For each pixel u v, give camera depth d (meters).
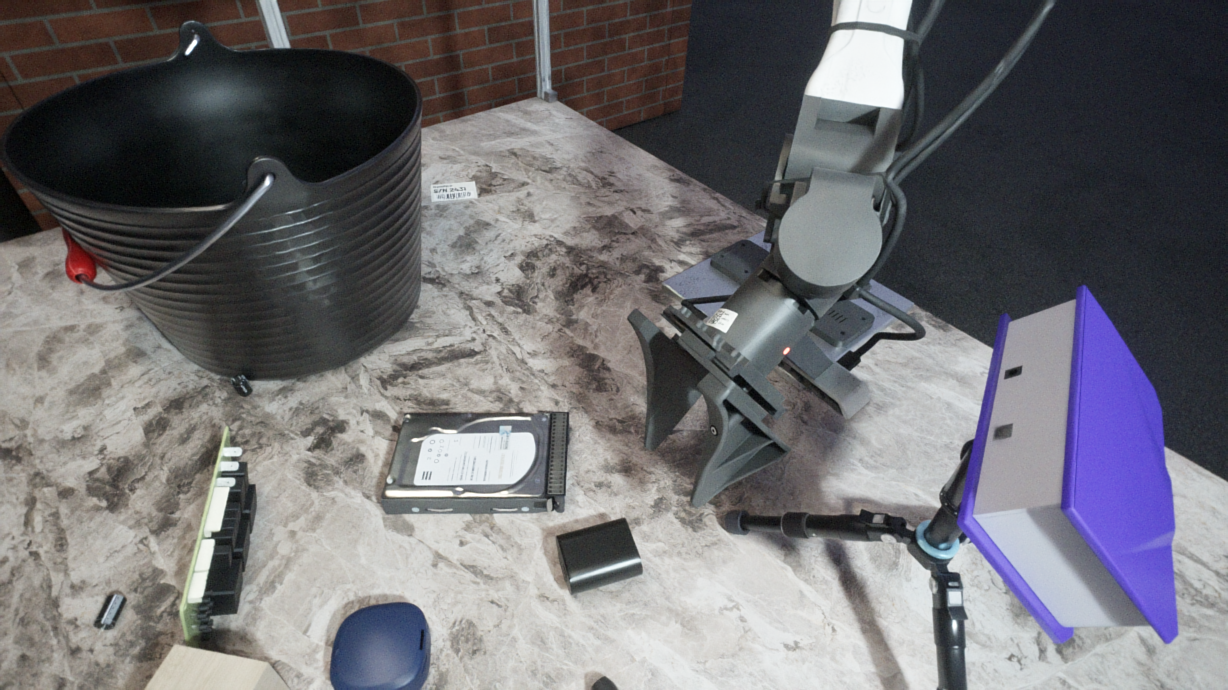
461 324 0.723
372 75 0.696
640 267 0.816
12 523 0.525
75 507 0.538
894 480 0.593
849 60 0.442
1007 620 0.501
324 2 1.838
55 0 1.502
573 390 0.657
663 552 0.530
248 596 0.489
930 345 0.731
